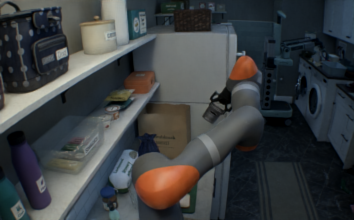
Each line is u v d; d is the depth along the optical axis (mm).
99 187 1329
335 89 3011
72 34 1036
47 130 905
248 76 1235
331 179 2575
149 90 1492
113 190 1204
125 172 1340
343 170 2690
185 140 1512
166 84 1735
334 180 2551
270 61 3501
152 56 1669
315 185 2524
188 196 1282
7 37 522
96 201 1285
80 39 1106
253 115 924
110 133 1038
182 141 1521
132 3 1728
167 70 1692
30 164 577
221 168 1944
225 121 944
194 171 847
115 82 1535
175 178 801
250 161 3063
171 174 805
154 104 1644
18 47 528
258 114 936
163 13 2323
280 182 2640
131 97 1333
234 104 1114
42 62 591
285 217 2162
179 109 1637
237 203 2415
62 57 684
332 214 2095
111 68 1467
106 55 952
